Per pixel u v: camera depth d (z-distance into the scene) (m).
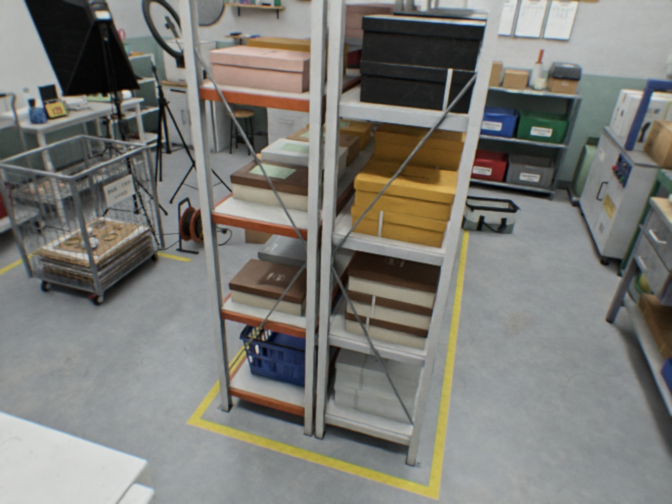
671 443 2.011
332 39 1.199
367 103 1.301
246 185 1.653
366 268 1.575
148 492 0.372
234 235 3.479
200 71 1.386
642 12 3.868
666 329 2.315
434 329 1.521
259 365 2.112
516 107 4.473
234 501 1.686
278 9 4.690
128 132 3.075
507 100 4.468
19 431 0.415
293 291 1.761
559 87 3.992
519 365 2.394
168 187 4.226
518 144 4.621
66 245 2.686
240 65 1.383
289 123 4.726
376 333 1.672
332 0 1.157
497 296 2.942
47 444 0.405
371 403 1.874
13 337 2.384
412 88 1.253
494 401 2.170
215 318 1.793
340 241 1.485
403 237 1.466
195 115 1.415
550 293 3.004
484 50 1.110
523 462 1.890
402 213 1.428
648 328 2.445
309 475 1.791
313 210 1.447
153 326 2.516
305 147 1.934
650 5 3.832
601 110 4.278
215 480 1.753
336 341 1.684
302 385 2.012
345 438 1.948
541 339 2.588
